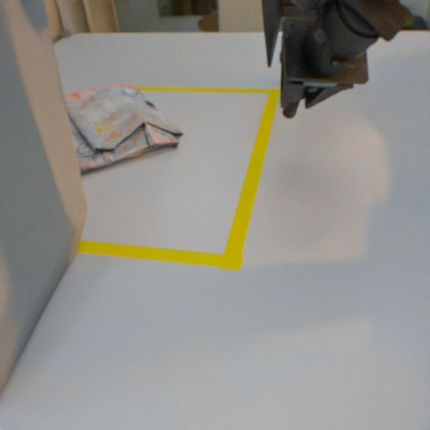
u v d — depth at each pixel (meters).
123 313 0.499
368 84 0.908
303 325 0.470
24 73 0.412
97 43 1.235
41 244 0.463
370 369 0.426
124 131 0.758
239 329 0.472
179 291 0.518
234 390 0.419
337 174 0.675
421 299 0.484
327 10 0.467
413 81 0.904
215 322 0.481
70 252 0.552
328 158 0.710
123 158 0.748
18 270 0.423
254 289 0.512
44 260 0.471
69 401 0.423
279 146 0.749
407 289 0.496
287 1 0.666
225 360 0.444
